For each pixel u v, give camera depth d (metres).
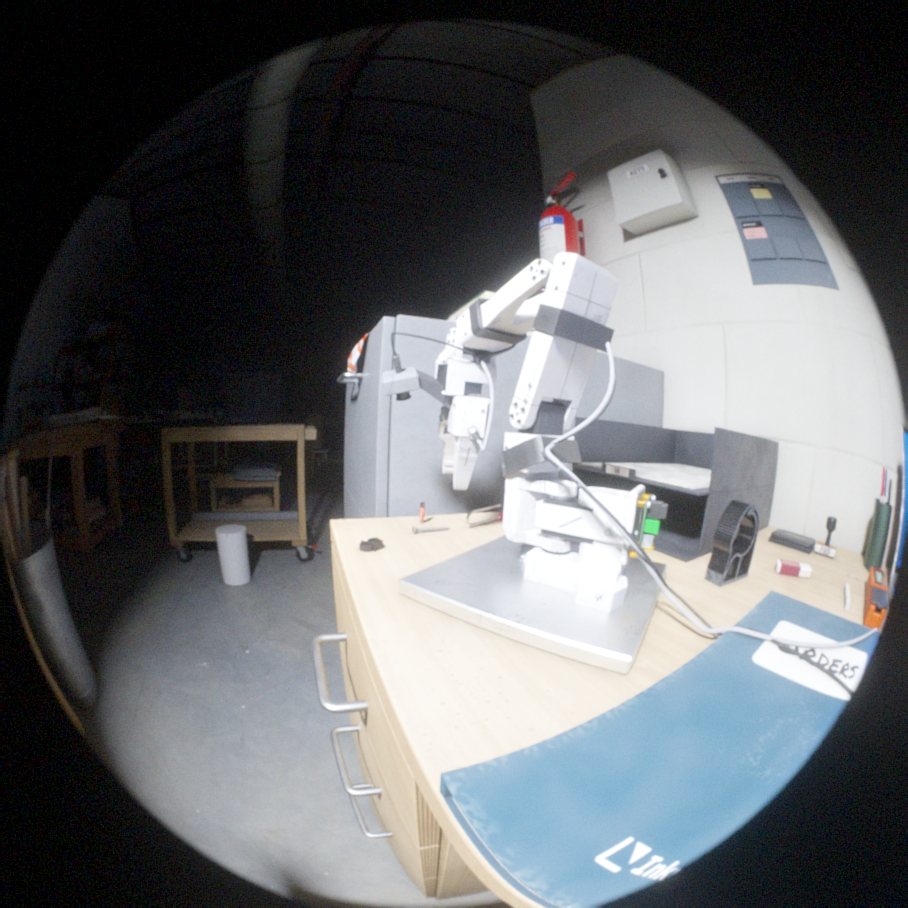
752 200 0.334
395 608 0.252
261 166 1.767
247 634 1.254
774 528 0.451
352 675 0.339
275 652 1.179
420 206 6.210
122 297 4.616
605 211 0.794
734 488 0.369
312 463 4.431
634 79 0.325
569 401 0.292
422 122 3.226
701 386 0.628
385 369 0.504
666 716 0.113
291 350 10.671
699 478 0.438
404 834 0.189
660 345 0.720
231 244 6.037
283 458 7.154
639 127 0.527
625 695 0.153
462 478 0.398
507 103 2.417
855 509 0.270
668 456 0.671
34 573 0.287
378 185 5.436
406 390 0.360
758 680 0.113
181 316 8.079
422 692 0.164
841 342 0.260
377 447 0.518
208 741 0.627
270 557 2.100
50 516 1.321
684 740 0.094
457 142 3.899
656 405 0.717
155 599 1.294
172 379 9.421
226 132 2.184
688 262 0.593
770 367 0.460
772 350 0.447
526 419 0.277
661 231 0.638
